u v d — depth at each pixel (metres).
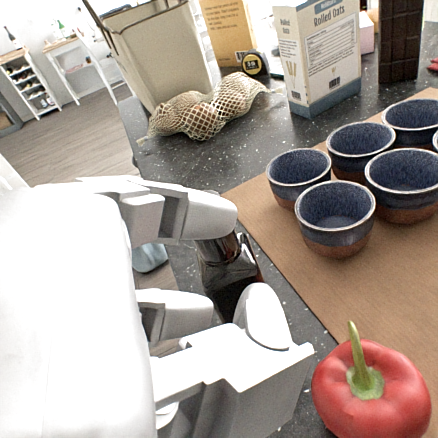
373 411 0.229
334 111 0.678
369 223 0.363
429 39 0.790
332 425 0.250
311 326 0.363
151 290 0.172
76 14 4.339
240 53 1.014
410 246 0.393
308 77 0.629
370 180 0.394
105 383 0.054
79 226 0.079
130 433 0.051
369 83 0.720
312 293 0.387
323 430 0.291
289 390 0.099
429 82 0.651
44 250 0.068
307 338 0.354
